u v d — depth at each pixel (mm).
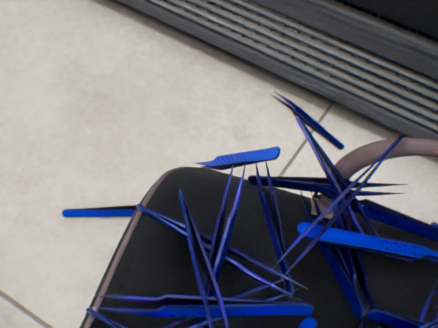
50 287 587
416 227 411
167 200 402
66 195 663
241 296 335
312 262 376
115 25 872
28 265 602
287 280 352
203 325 324
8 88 769
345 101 737
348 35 669
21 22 861
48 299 579
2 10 876
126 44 844
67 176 680
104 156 704
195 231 354
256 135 744
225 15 761
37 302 576
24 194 659
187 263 368
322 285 364
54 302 577
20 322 561
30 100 757
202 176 443
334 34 679
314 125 753
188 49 847
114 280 361
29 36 841
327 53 719
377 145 394
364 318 330
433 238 414
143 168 696
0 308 569
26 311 570
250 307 313
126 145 718
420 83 672
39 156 697
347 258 371
